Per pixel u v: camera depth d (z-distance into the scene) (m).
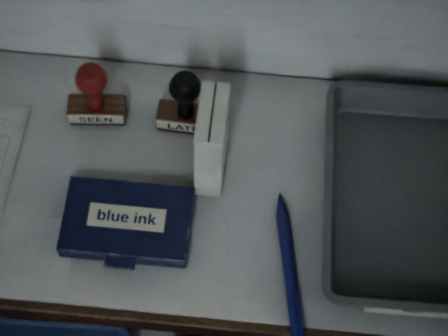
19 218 0.722
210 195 0.732
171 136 0.760
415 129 0.766
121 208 0.710
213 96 0.678
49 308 0.686
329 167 0.715
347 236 0.717
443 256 0.711
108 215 0.707
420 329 0.684
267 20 0.730
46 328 1.375
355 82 0.754
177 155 0.752
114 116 0.749
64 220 0.705
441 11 0.700
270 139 0.761
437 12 0.702
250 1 0.711
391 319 0.688
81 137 0.758
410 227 0.722
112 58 0.797
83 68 0.711
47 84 0.783
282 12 0.719
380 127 0.766
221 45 0.765
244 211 0.729
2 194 0.730
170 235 0.700
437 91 0.751
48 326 1.368
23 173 0.741
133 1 0.725
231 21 0.736
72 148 0.753
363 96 0.760
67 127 0.763
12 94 0.777
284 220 0.715
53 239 0.714
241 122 0.768
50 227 0.719
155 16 0.739
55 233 0.716
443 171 0.747
